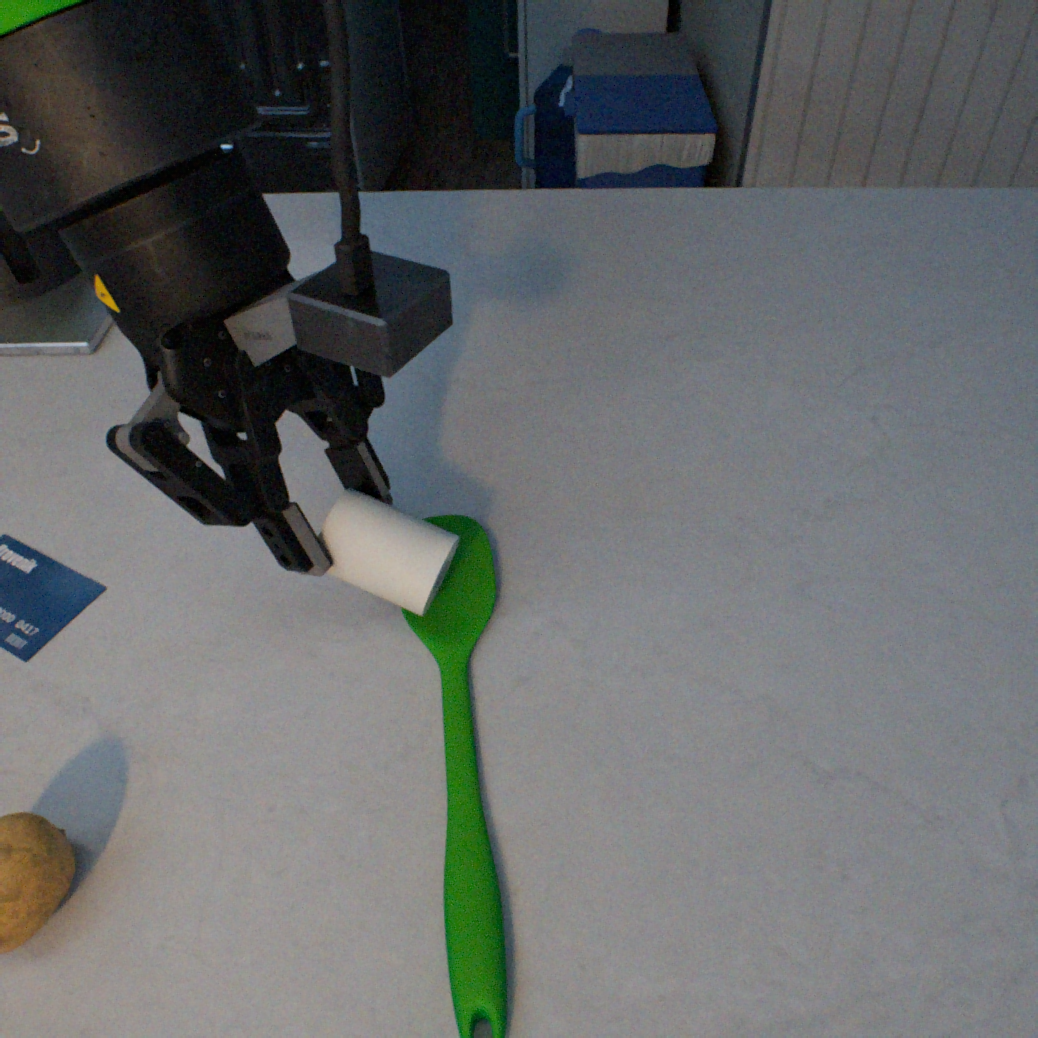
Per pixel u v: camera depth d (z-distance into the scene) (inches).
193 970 12.36
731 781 14.24
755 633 16.33
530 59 85.32
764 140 54.32
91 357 23.34
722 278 25.34
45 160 10.40
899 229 27.22
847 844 13.43
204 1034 11.76
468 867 12.89
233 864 13.45
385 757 14.71
